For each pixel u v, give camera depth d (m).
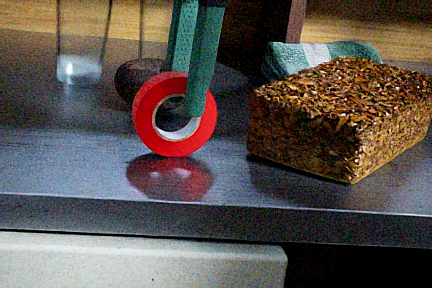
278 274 0.811
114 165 0.854
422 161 0.960
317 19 1.319
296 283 1.480
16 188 0.781
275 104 0.875
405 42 1.349
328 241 0.828
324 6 1.313
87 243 0.787
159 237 0.814
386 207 0.835
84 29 1.283
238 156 0.913
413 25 1.341
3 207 0.776
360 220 0.824
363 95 0.927
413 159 0.963
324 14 1.318
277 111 0.876
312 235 0.823
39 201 0.778
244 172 0.875
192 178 0.846
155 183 0.826
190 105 0.852
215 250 0.803
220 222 0.807
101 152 0.881
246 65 1.234
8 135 0.894
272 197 0.826
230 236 0.813
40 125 0.930
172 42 0.868
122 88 0.987
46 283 0.786
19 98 1.000
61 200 0.781
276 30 1.227
